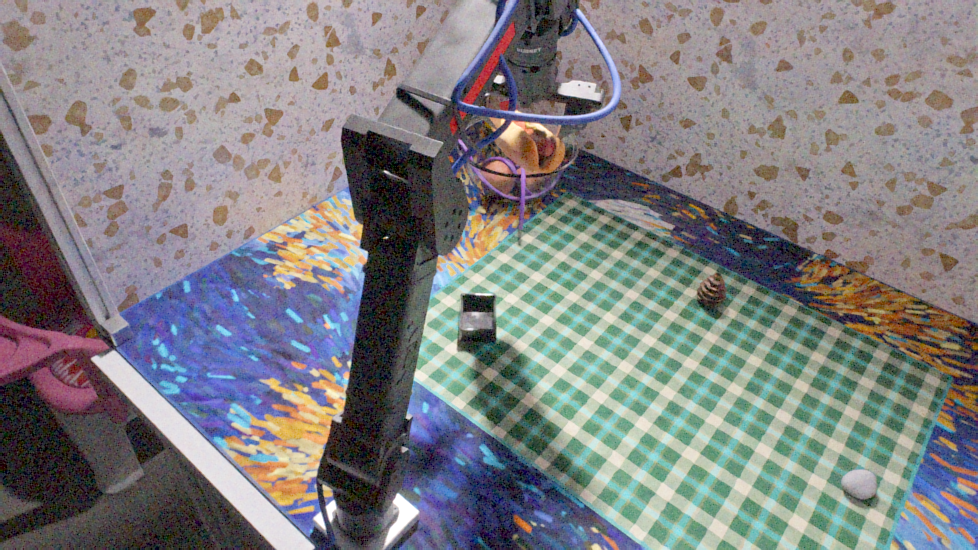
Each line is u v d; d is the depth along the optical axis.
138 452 1.794
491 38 0.526
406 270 0.570
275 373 0.896
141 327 0.947
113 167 0.859
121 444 1.635
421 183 0.509
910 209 1.009
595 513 0.766
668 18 1.104
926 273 1.041
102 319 0.915
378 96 1.183
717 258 1.120
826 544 0.749
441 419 0.853
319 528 0.728
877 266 1.086
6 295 1.996
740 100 1.095
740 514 0.772
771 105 1.066
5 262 1.950
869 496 0.784
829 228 1.106
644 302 1.031
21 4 0.699
